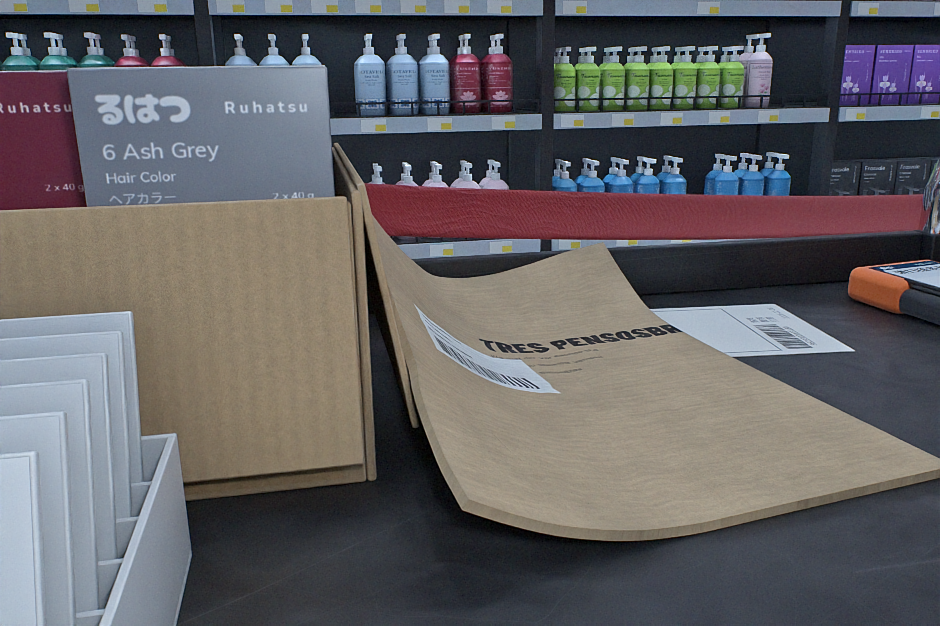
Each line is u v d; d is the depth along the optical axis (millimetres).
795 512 290
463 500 241
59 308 268
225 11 1997
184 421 280
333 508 297
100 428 213
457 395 319
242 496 307
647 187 2415
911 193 2616
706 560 262
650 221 752
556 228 729
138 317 273
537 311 510
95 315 247
